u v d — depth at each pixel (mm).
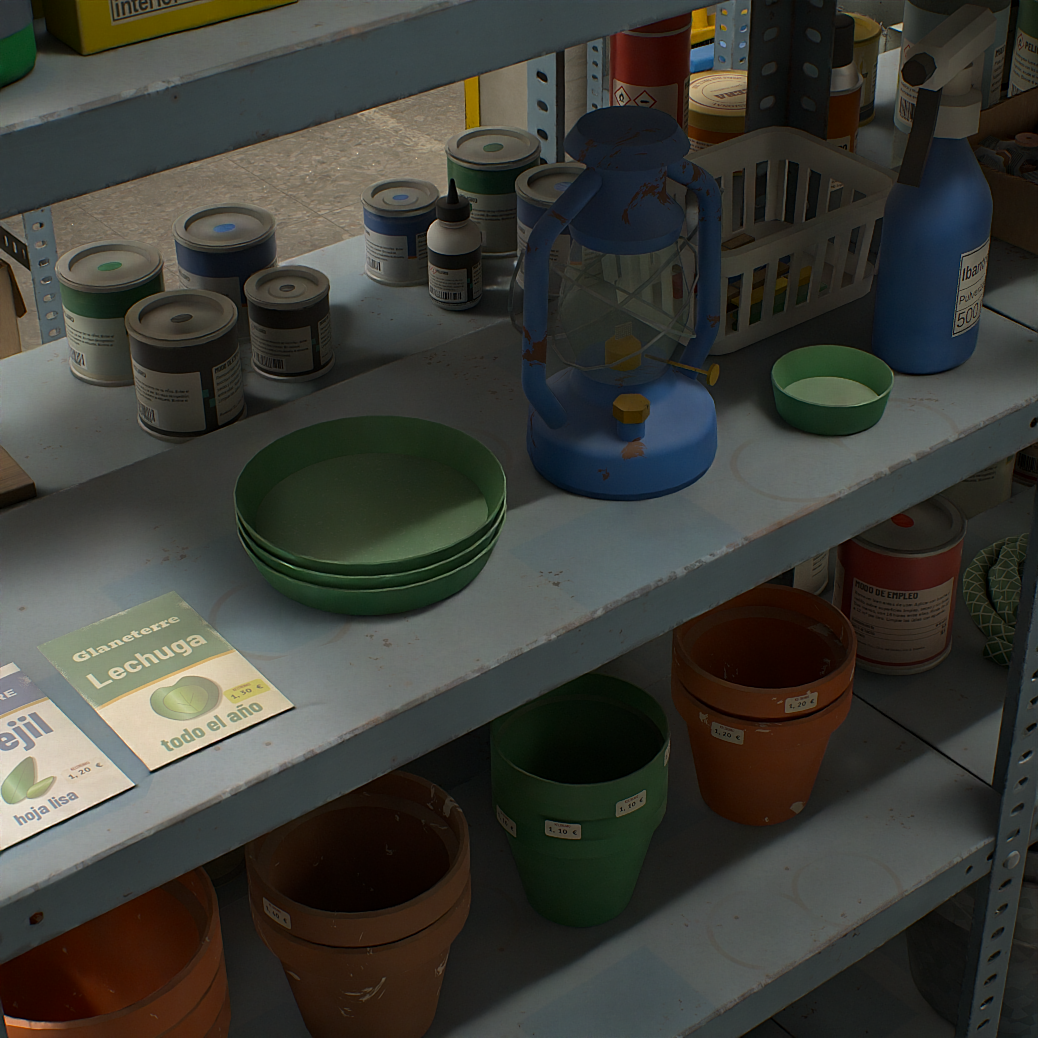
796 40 1470
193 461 1273
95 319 1477
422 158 3778
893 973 2007
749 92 1471
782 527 1214
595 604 1149
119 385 1505
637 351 1192
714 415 1252
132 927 1291
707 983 1433
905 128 1729
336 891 1411
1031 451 2019
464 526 1171
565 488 1240
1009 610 1744
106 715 1071
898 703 1675
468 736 1743
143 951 1295
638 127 1150
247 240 1517
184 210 3615
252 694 1082
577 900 1451
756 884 1511
